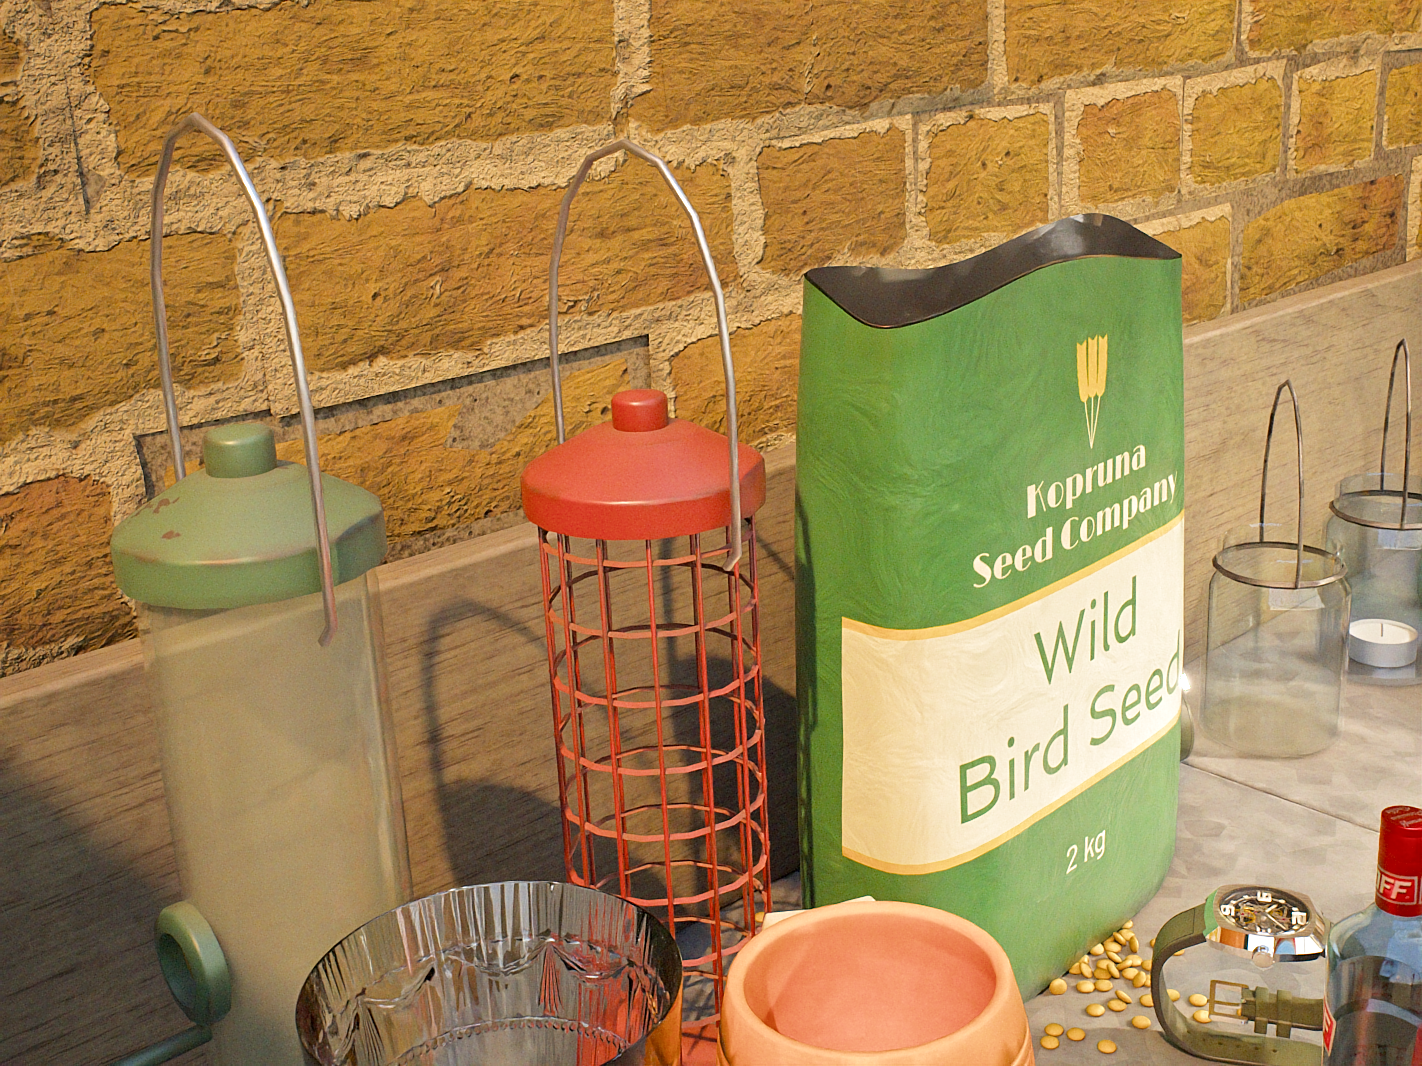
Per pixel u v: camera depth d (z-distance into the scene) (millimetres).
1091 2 860
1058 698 637
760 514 712
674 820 710
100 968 542
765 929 493
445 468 646
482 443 656
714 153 706
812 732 621
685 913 726
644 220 685
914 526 573
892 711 593
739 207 721
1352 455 1070
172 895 555
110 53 528
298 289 585
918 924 499
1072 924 675
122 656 533
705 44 689
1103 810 677
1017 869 636
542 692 648
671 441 524
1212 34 940
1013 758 621
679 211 696
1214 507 966
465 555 615
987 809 615
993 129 827
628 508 505
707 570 696
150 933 552
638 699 683
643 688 601
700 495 509
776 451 732
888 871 609
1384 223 1125
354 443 616
